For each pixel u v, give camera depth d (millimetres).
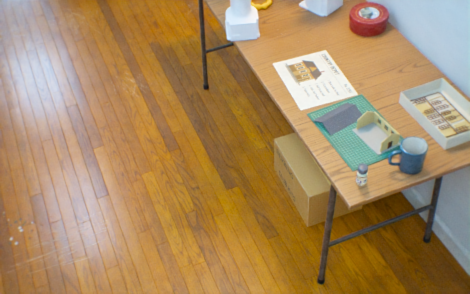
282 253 2657
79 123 3297
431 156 1973
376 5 2463
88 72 3595
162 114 3313
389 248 2648
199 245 2709
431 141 2018
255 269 2609
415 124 2076
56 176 3040
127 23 3919
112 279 2614
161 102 3381
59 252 2726
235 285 2561
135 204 2889
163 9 4009
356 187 1900
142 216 2838
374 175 1930
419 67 2280
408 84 2218
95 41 3802
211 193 2911
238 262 2637
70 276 2637
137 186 2966
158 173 3017
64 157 3127
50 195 2957
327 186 2631
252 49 2412
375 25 2386
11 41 3840
